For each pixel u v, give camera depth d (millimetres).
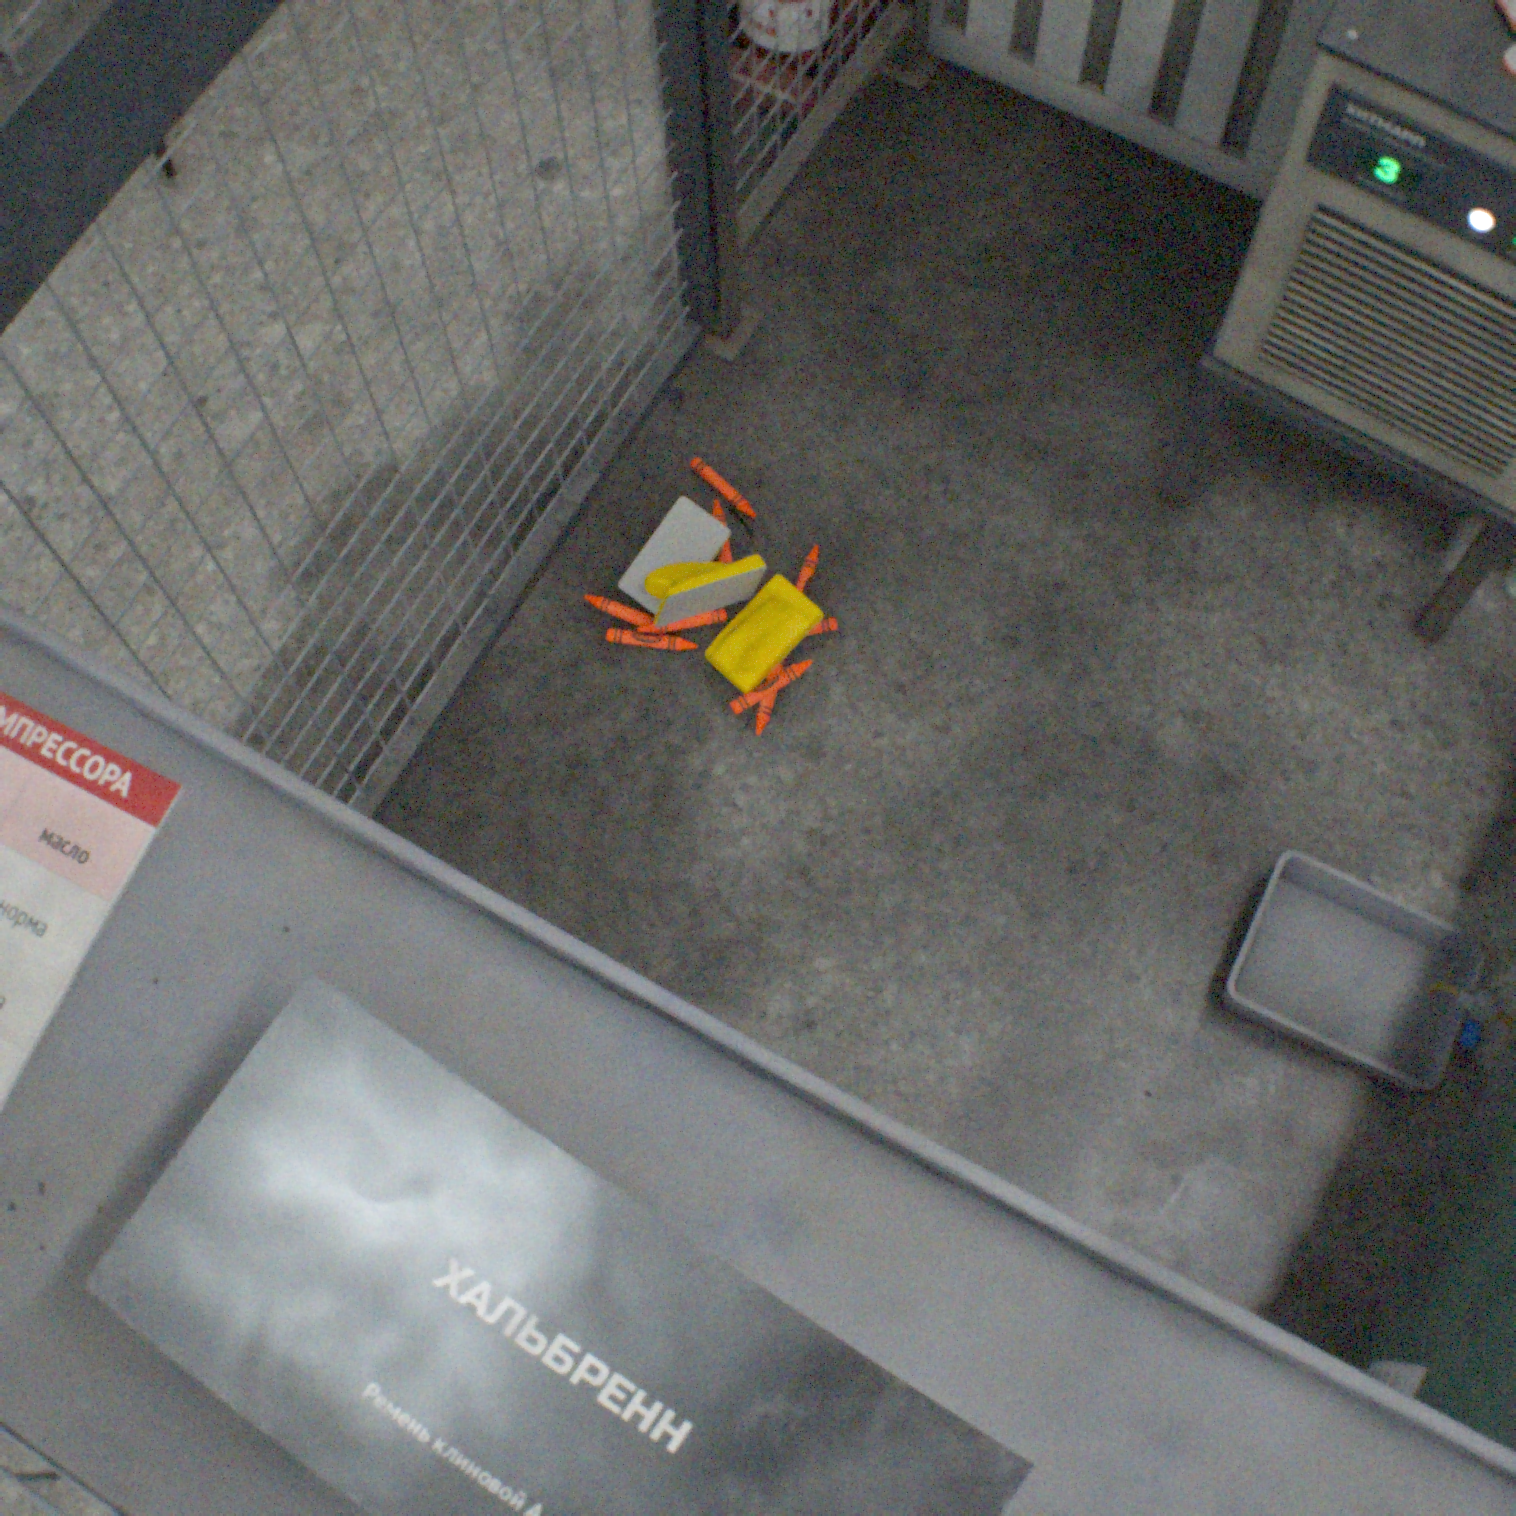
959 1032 1920
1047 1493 501
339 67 2400
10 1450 1793
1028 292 2232
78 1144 545
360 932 566
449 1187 493
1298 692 2038
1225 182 2282
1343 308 1652
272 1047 508
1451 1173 1469
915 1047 1916
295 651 2097
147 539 2155
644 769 2033
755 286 2246
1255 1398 508
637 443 2174
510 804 2024
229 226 2312
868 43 2218
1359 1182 1847
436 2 2434
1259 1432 504
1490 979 1916
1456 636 2056
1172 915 1955
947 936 1956
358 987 560
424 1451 469
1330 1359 497
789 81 2247
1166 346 2200
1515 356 1573
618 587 2110
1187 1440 504
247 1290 485
